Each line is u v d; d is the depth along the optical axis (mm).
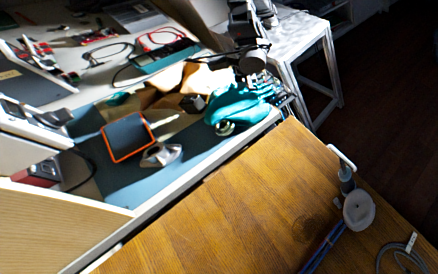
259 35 688
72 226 530
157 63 928
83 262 578
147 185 655
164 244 573
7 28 1085
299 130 768
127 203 630
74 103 838
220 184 654
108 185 660
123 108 819
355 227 544
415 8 2699
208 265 546
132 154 687
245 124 773
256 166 686
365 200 570
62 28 1089
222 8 1281
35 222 489
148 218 655
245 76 747
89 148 729
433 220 1225
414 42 2253
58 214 504
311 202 624
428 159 1445
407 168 1403
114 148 694
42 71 792
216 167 740
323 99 1746
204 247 566
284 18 1175
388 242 569
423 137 1548
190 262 550
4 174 463
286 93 868
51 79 808
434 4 2770
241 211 610
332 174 673
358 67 1993
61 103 839
